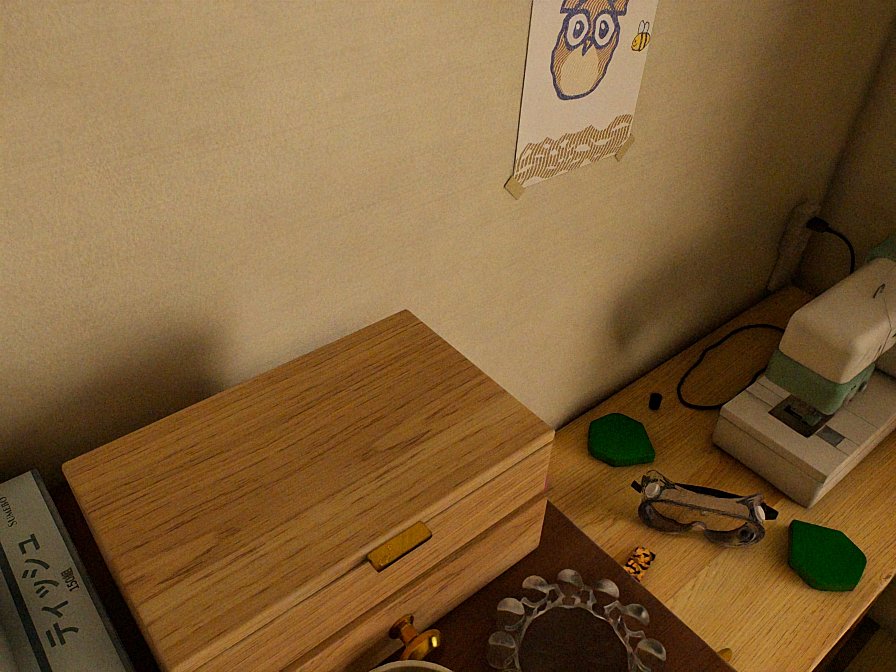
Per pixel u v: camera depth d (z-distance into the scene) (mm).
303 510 436
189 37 492
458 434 487
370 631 461
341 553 415
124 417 619
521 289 900
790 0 950
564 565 561
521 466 488
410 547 423
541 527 553
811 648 895
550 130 777
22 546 502
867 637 1652
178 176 538
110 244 532
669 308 1204
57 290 524
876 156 1292
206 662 375
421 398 512
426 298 792
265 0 512
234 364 667
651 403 1198
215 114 532
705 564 981
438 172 706
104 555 455
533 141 769
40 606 468
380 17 577
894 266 1054
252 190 584
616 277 1036
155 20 473
